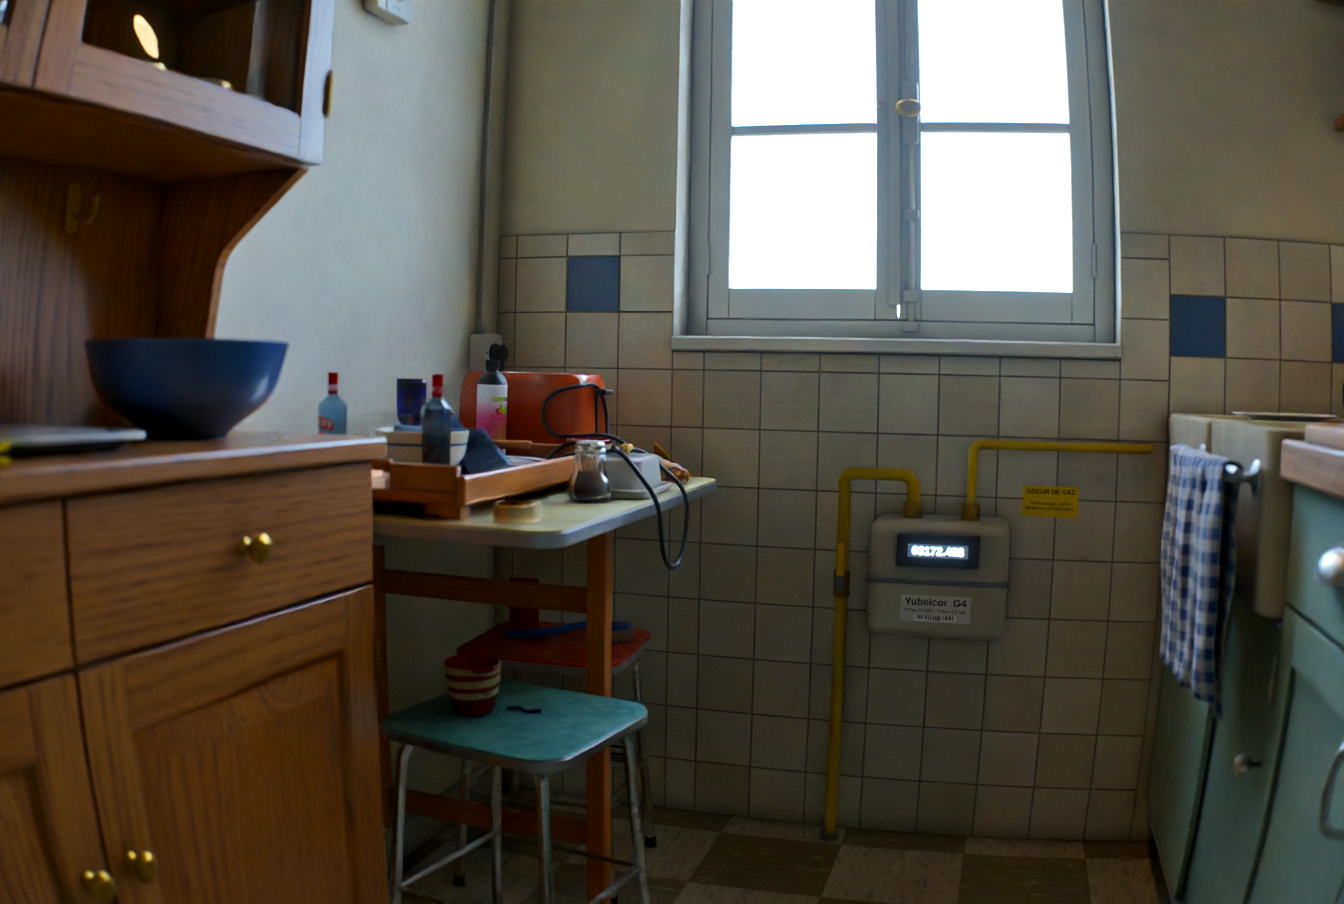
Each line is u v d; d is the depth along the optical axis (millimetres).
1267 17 1905
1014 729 2098
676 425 2275
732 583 2252
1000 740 2106
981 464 2106
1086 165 2128
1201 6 1948
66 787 754
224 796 969
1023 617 2090
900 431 2148
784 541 2219
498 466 1637
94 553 812
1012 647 2096
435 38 2046
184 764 914
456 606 2229
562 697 1614
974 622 1956
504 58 2349
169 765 893
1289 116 1907
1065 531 2063
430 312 2095
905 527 1991
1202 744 1529
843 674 2130
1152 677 2025
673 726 2296
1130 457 2024
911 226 2225
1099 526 2044
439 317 2131
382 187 1901
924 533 1979
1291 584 1119
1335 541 958
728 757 2265
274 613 1068
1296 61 1893
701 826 2207
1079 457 2052
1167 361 1997
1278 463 1160
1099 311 2133
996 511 2100
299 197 1660
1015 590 2093
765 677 2238
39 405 1118
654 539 2297
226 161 1184
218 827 955
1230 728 1411
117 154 1097
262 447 1028
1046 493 2071
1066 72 2132
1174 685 1845
